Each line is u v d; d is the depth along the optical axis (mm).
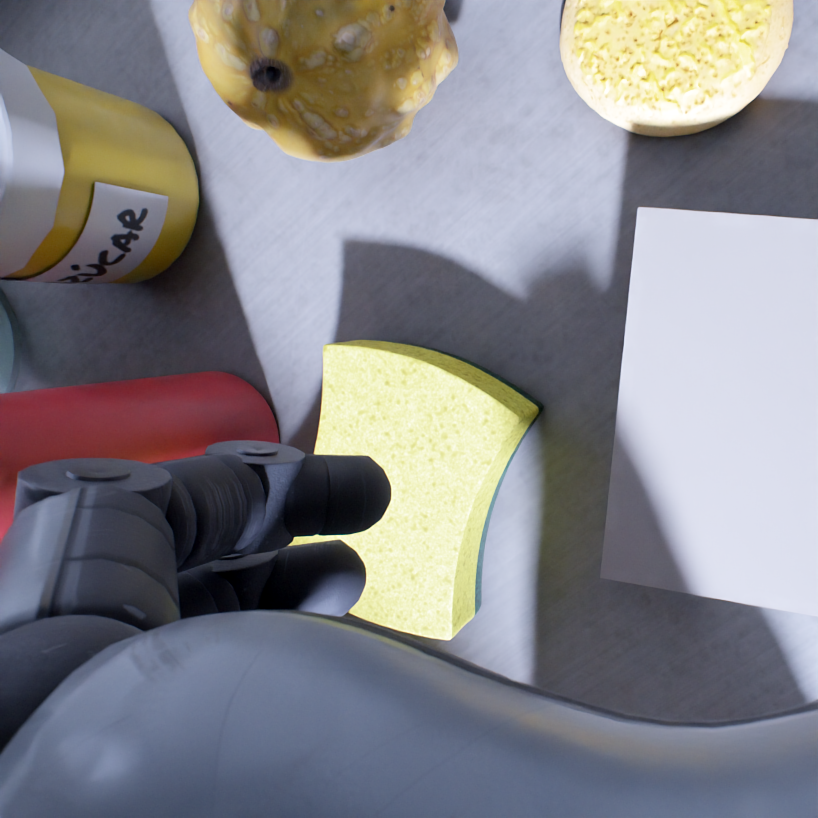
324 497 121
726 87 211
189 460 106
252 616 54
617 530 210
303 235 257
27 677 51
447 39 215
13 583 64
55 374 286
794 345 195
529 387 244
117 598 63
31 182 198
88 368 282
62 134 210
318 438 232
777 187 221
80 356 282
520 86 236
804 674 233
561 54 224
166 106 264
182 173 253
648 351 203
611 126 230
